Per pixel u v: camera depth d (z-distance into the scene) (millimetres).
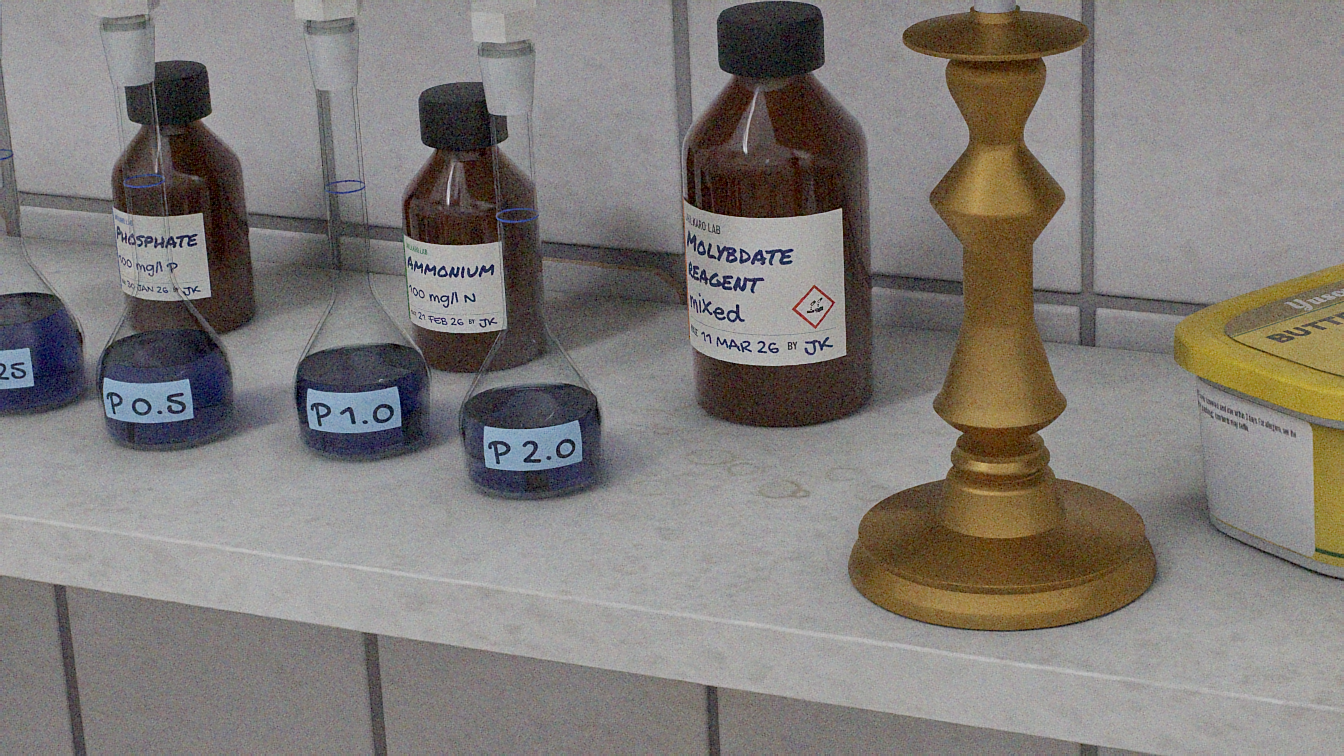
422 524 950
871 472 973
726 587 895
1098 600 863
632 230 1135
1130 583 872
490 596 905
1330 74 1008
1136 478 958
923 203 1083
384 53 1154
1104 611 864
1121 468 966
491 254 1059
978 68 837
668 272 1137
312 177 1186
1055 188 854
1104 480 958
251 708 1288
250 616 1272
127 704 1315
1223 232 1041
